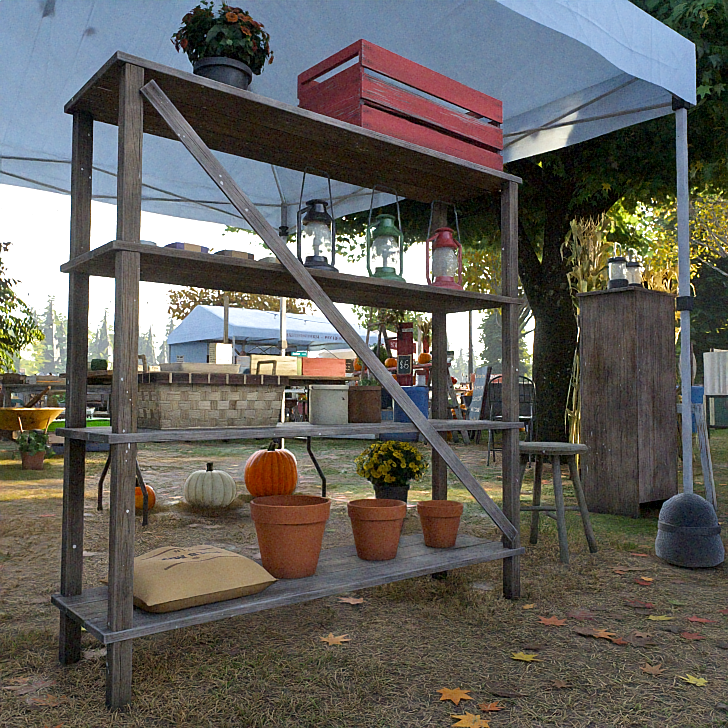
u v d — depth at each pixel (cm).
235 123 181.5
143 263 160.9
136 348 147.6
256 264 166.4
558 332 699.5
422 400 216.9
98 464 652.8
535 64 320.4
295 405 985.5
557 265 707.3
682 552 263.2
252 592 169.1
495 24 310.6
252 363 389.0
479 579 244.5
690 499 269.6
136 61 149.5
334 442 989.0
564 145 330.0
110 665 143.1
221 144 196.6
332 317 178.9
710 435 1200.7
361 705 145.1
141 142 149.9
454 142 216.7
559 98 333.2
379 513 203.4
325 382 413.7
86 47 357.4
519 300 228.4
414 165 213.7
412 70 205.5
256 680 156.0
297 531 183.4
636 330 378.7
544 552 285.3
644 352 383.1
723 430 1403.8
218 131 187.0
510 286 226.5
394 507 204.8
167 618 151.5
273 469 423.3
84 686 152.7
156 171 449.0
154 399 161.8
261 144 196.5
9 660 167.7
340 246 1022.3
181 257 154.5
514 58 321.5
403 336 1023.2
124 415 145.4
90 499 430.2
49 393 997.1
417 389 216.2
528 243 731.6
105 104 170.1
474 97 223.9
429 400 956.9
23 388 988.3
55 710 142.0
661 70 265.1
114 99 167.1
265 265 167.9
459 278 237.5
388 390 190.0
